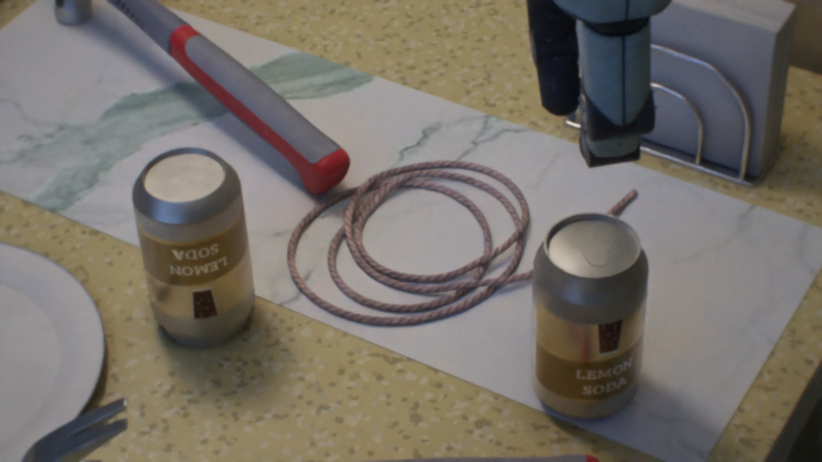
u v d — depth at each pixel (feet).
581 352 3.339
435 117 4.223
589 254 3.289
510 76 4.336
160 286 3.572
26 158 4.160
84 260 3.897
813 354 3.621
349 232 3.897
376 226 3.946
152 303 3.661
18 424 3.523
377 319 3.710
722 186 4.013
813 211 3.942
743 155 3.961
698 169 4.050
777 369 3.594
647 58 2.519
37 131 4.233
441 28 4.490
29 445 3.456
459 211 3.974
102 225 3.977
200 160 3.534
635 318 3.325
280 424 3.528
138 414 3.558
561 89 2.837
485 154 4.117
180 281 3.535
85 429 3.044
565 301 3.267
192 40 4.148
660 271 3.812
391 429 3.509
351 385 3.600
